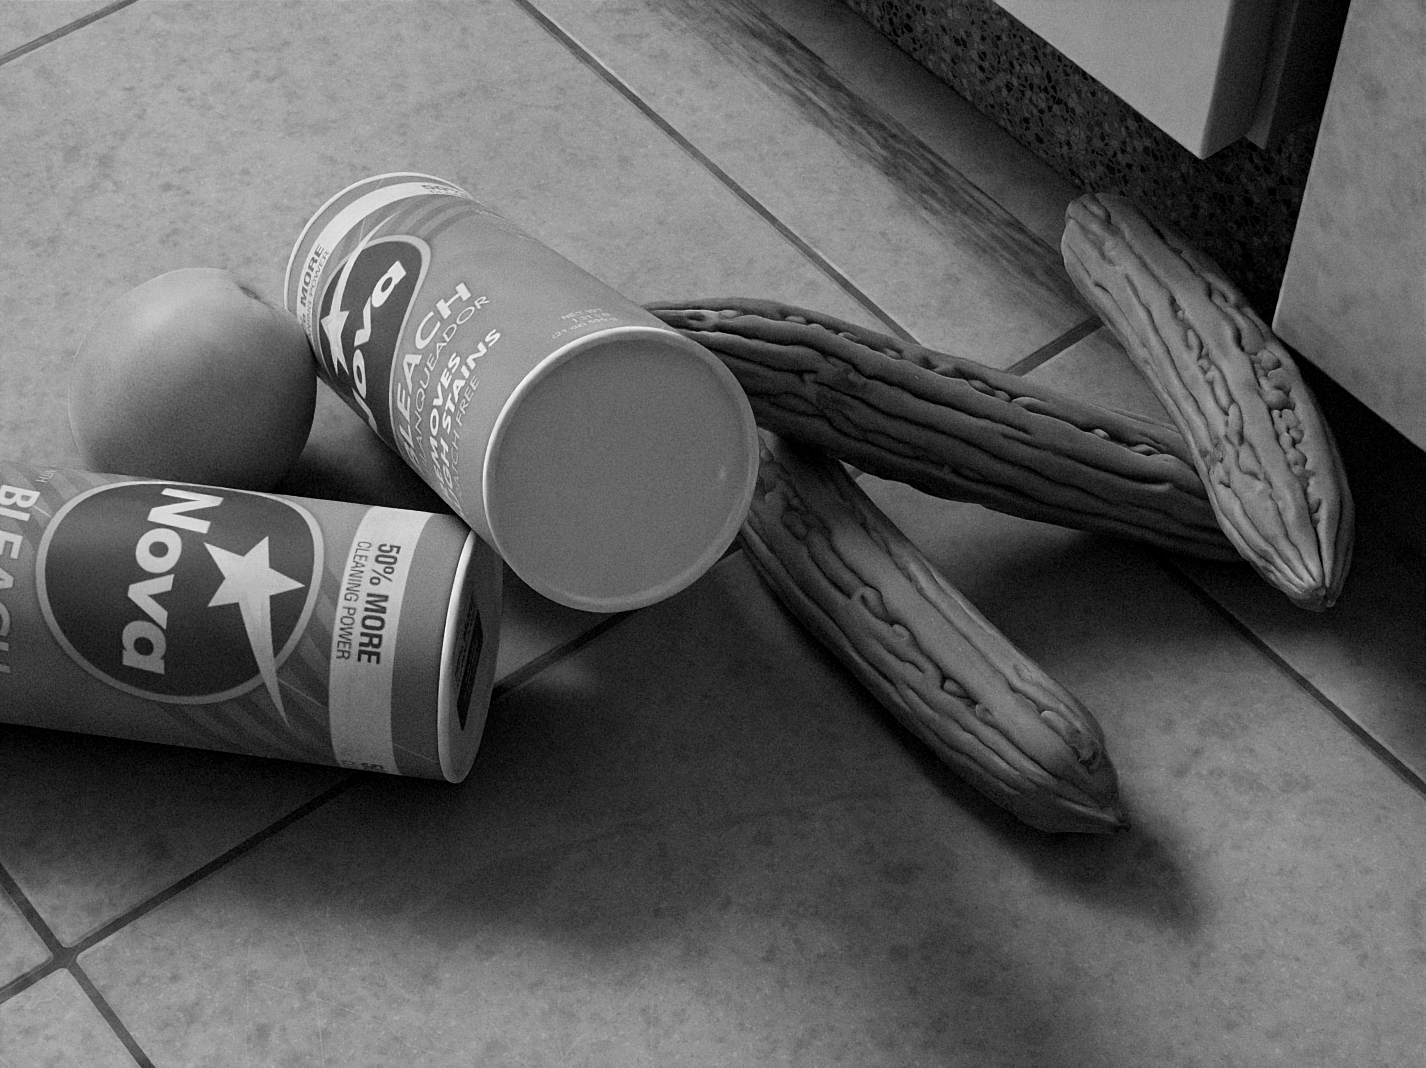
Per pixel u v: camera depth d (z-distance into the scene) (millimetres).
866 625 693
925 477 714
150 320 711
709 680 719
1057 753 667
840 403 700
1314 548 648
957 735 679
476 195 830
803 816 693
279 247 817
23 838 691
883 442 707
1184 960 667
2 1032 657
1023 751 670
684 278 809
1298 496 656
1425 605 733
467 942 671
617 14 881
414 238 695
